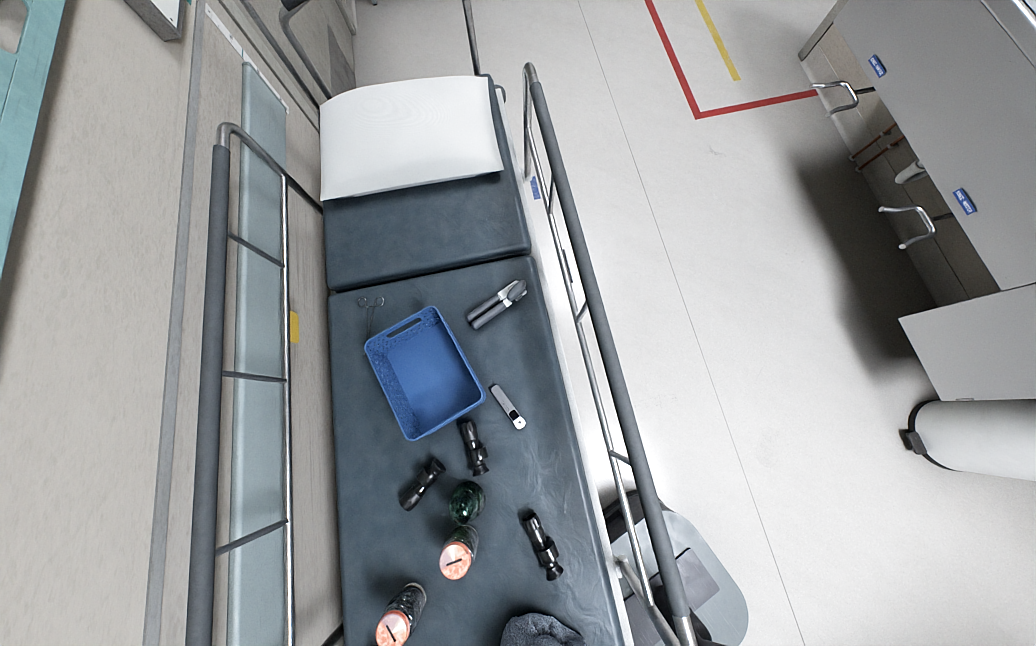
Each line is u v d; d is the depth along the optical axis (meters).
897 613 1.282
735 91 1.955
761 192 1.776
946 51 0.999
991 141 0.947
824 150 1.826
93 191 0.555
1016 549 1.319
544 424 0.807
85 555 0.460
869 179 1.764
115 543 0.493
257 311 0.831
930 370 1.202
